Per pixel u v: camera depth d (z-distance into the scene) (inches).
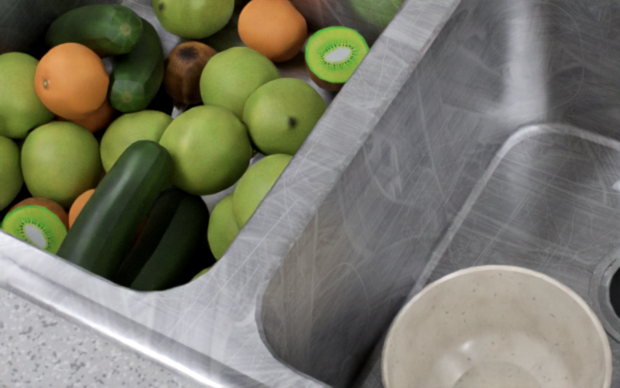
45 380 30.09
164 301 30.83
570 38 38.87
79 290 31.32
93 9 41.75
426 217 38.18
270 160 36.66
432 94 35.75
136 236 40.19
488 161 41.13
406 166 35.77
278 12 43.32
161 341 30.13
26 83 41.25
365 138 33.05
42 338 30.77
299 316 32.95
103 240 37.54
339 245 33.67
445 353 36.91
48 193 40.84
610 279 38.30
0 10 42.57
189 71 43.76
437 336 36.62
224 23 45.30
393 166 35.03
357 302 35.80
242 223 36.44
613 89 39.48
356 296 35.62
